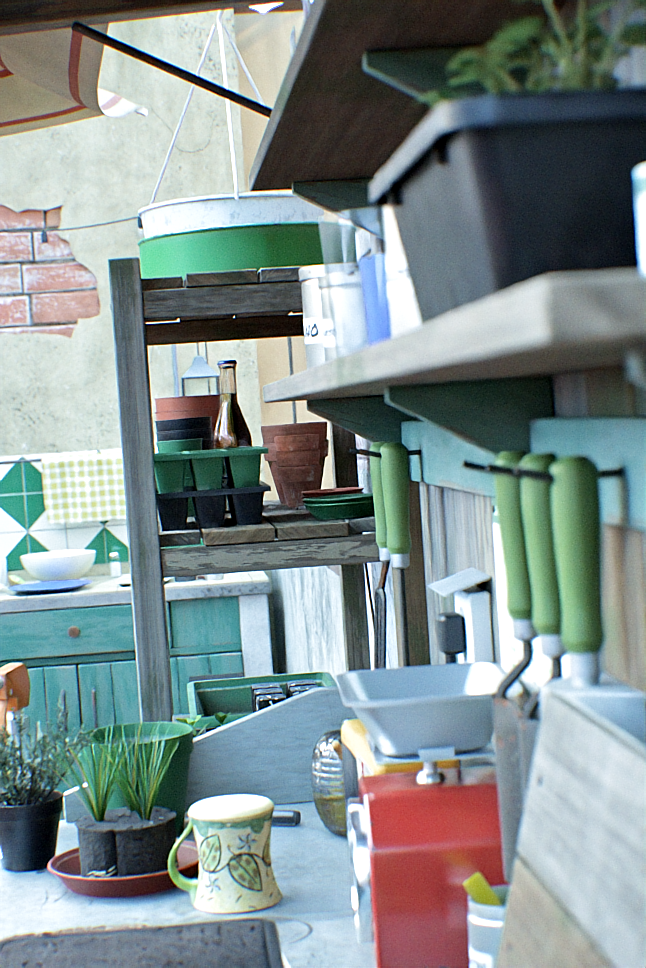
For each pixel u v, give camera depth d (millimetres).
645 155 782
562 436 1259
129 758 1988
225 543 2231
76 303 5944
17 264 5927
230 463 2310
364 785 1525
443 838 1467
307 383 1513
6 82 3934
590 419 1177
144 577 2220
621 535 1192
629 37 886
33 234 5929
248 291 2223
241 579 5491
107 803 1832
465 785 1497
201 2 2081
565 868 941
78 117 4122
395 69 1348
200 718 2558
